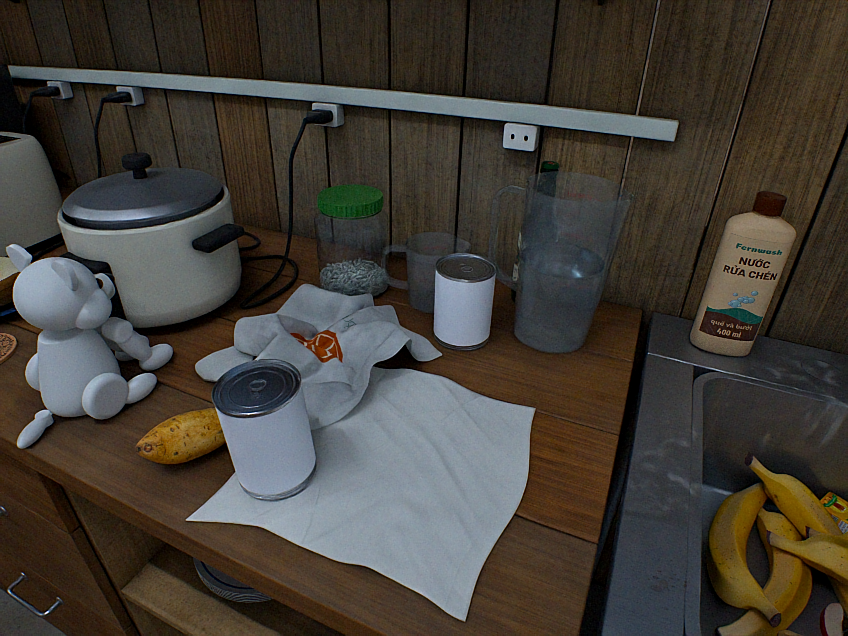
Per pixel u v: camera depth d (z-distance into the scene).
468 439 0.590
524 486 0.531
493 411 0.629
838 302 0.719
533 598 0.434
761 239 0.641
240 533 0.483
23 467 0.692
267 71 0.925
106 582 0.827
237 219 1.125
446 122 0.836
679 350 0.744
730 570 0.594
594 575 1.187
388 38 0.813
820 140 0.641
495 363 0.712
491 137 0.818
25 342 0.734
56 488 0.709
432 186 0.899
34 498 0.738
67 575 0.869
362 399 0.643
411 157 0.890
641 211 0.776
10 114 1.115
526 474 0.546
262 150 1.012
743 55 0.634
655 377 0.690
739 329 0.705
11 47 1.171
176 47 0.982
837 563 0.578
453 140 0.846
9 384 0.654
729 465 0.743
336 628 0.439
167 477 0.536
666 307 0.828
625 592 0.438
